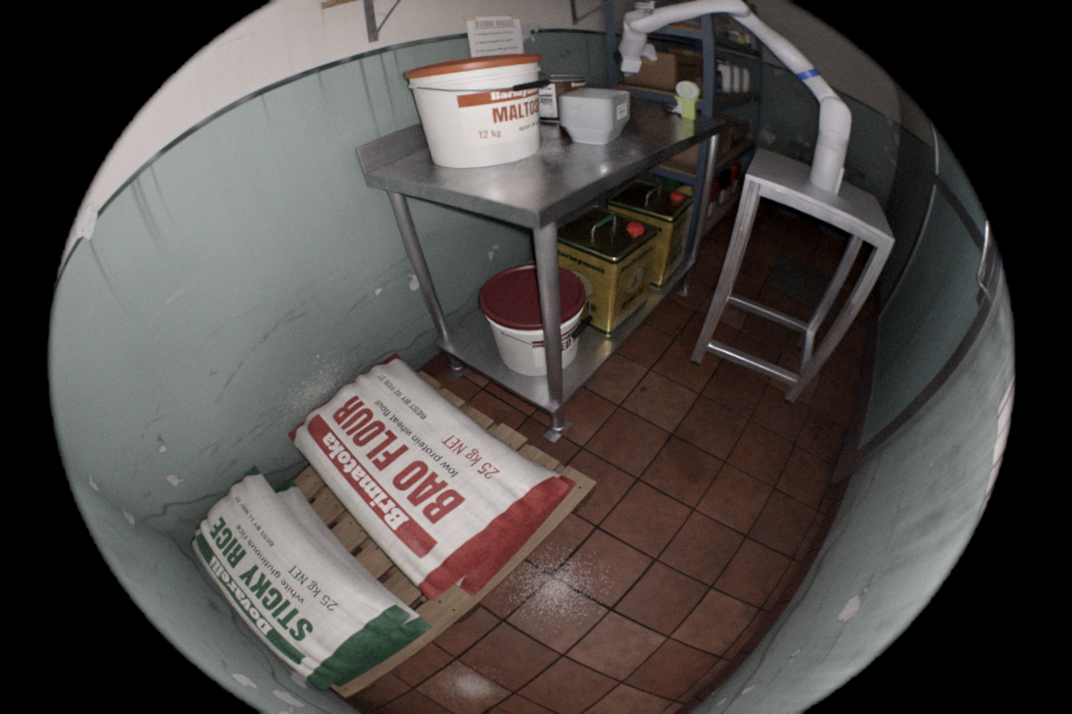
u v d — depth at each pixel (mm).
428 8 545
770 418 1246
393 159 809
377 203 892
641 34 711
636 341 1523
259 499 787
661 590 917
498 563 844
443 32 645
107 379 451
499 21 713
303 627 557
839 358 1382
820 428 1188
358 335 1086
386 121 751
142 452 587
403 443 868
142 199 375
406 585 868
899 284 1125
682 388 1366
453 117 612
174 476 700
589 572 981
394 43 587
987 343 334
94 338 387
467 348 1295
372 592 683
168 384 629
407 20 546
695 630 808
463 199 651
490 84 553
